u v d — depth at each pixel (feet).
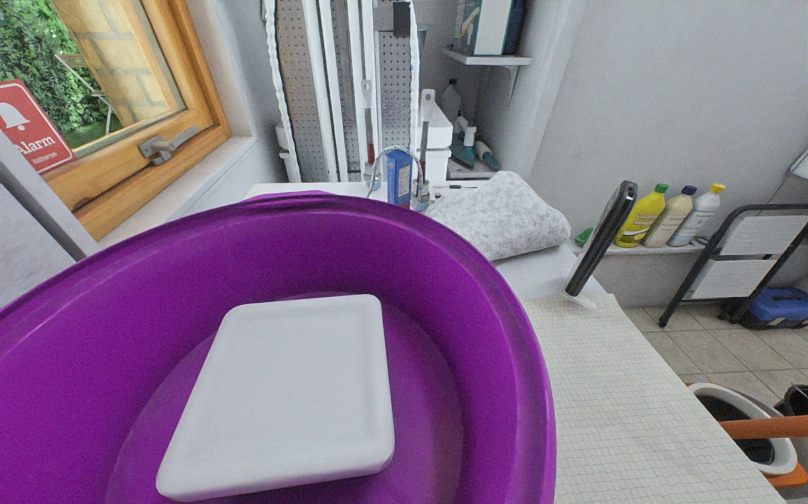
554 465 0.358
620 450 0.699
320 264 1.011
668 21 2.459
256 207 0.864
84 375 0.625
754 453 2.314
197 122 2.049
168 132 1.766
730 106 2.947
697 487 0.644
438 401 0.773
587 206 3.650
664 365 0.875
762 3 2.415
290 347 0.673
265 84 2.799
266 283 0.991
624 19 2.434
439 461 0.668
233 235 0.858
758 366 3.904
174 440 0.511
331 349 0.671
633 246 3.811
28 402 0.527
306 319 0.737
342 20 2.084
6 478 0.469
